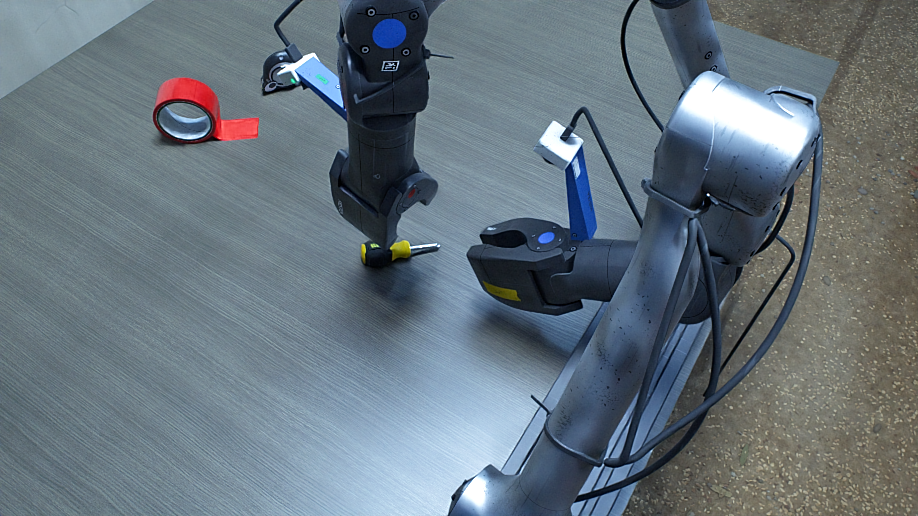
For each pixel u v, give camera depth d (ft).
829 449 5.213
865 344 5.754
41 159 3.354
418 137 3.445
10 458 2.462
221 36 3.942
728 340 5.778
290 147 3.403
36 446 2.488
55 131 3.472
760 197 1.263
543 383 2.637
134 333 2.770
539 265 2.325
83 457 2.464
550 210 3.158
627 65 2.562
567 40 3.918
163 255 3.004
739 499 4.989
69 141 3.429
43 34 4.591
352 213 2.479
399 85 1.900
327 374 2.660
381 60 1.796
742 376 1.494
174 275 2.940
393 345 2.736
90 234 3.074
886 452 5.198
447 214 3.144
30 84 3.690
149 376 2.655
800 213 6.612
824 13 8.560
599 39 3.924
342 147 3.403
